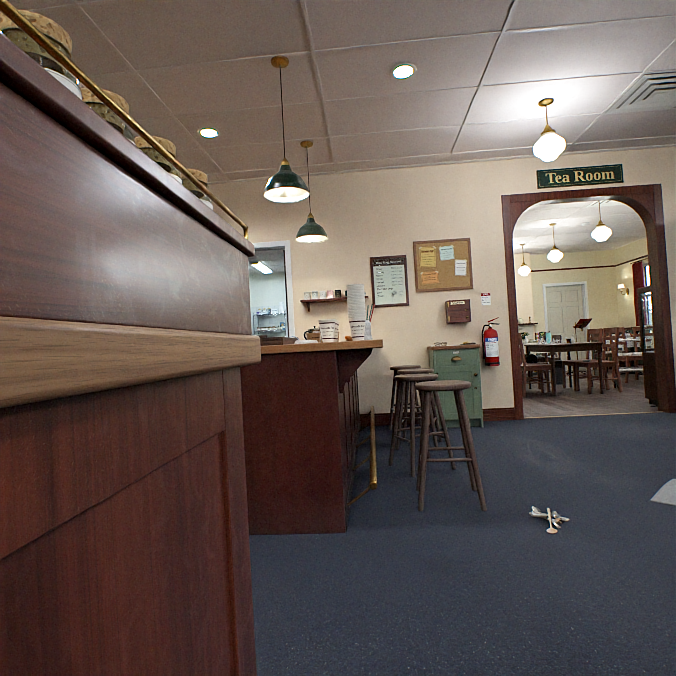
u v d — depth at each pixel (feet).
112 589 1.006
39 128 0.757
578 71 10.803
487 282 15.979
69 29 8.493
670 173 15.534
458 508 7.812
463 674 3.907
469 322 16.009
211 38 9.000
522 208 15.899
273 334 36.866
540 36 9.456
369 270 16.316
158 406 1.235
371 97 11.484
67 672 0.846
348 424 9.792
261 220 16.658
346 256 16.390
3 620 0.711
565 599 4.930
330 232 16.448
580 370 34.901
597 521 6.923
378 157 15.285
